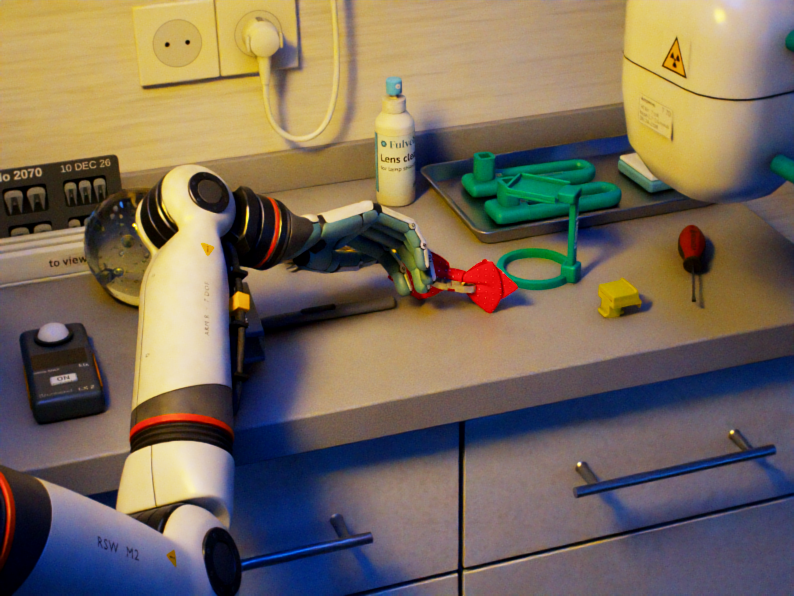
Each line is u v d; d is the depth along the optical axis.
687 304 1.335
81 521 0.848
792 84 1.086
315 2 1.497
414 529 1.302
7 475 0.805
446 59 1.575
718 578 1.459
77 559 0.835
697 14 1.069
